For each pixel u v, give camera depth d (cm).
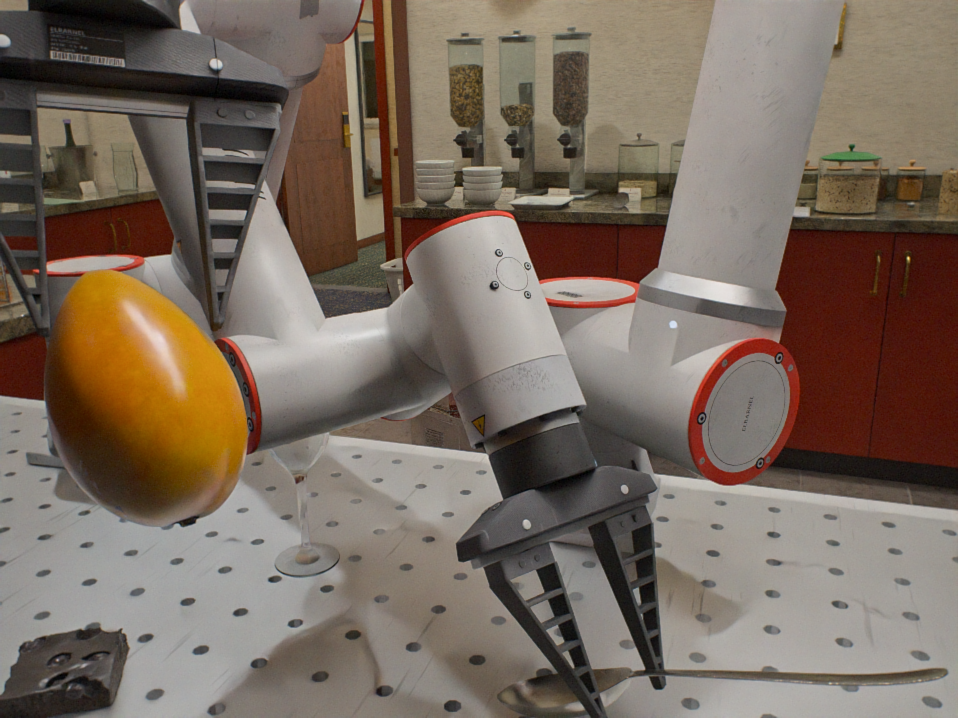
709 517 83.1
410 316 56.9
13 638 66.8
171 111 38.8
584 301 74.1
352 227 692.7
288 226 617.7
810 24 59.8
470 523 82.9
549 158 358.3
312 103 626.9
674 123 336.6
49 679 58.7
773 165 61.4
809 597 69.7
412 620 67.8
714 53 62.8
